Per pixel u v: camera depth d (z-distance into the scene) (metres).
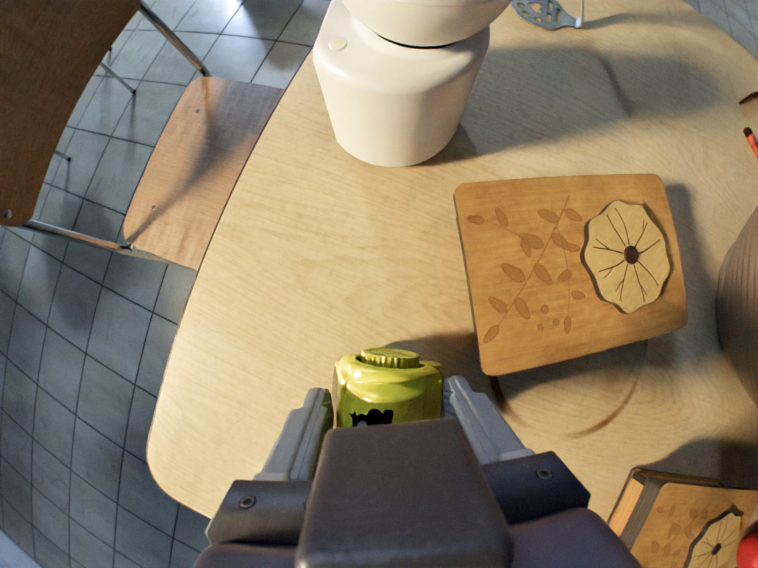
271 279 0.186
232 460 0.178
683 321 0.146
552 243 0.149
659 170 0.192
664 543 0.136
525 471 0.068
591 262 0.143
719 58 0.204
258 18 0.998
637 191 0.151
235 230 0.188
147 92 0.977
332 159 0.191
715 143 0.195
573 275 0.147
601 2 0.204
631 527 0.146
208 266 0.186
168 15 1.007
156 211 0.485
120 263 0.929
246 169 0.190
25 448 0.871
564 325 0.146
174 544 0.858
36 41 0.220
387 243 0.187
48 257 0.930
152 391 0.900
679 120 0.196
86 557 0.839
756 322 0.124
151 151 0.958
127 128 0.966
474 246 0.148
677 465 0.177
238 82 0.501
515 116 0.194
